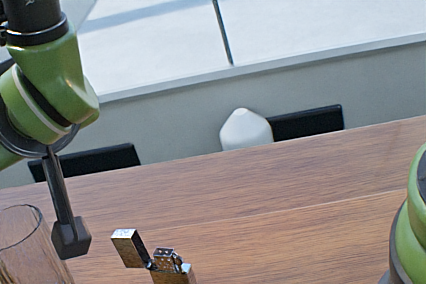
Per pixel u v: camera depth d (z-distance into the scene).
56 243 0.436
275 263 0.509
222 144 2.538
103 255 0.603
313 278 0.476
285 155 0.744
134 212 0.752
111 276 0.571
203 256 0.552
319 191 0.660
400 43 2.255
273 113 2.616
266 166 0.739
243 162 0.764
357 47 2.323
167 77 2.734
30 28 0.319
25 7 0.312
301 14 2.875
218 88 2.599
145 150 2.868
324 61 2.397
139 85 2.666
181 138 2.789
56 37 0.325
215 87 2.599
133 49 3.186
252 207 0.680
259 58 2.592
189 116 2.712
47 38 0.322
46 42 0.323
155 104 2.710
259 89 2.561
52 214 0.810
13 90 0.340
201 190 0.744
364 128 0.730
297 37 2.654
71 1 3.971
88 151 2.928
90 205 0.799
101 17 3.892
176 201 0.742
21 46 0.324
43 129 0.345
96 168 2.965
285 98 2.561
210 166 0.782
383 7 2.644
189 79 2.577
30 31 0.320
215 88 2.602
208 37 2.992
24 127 0.342
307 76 2.478
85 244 0.432
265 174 0.725
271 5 3.111
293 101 2.561
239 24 3.014
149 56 3.026
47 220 0.802
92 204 0.799
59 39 0.326
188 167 0.798
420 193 0.277
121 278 0.564
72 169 2.998
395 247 0.309
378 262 0.460
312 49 2.414
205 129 2.735
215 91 2.611
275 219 0.559
